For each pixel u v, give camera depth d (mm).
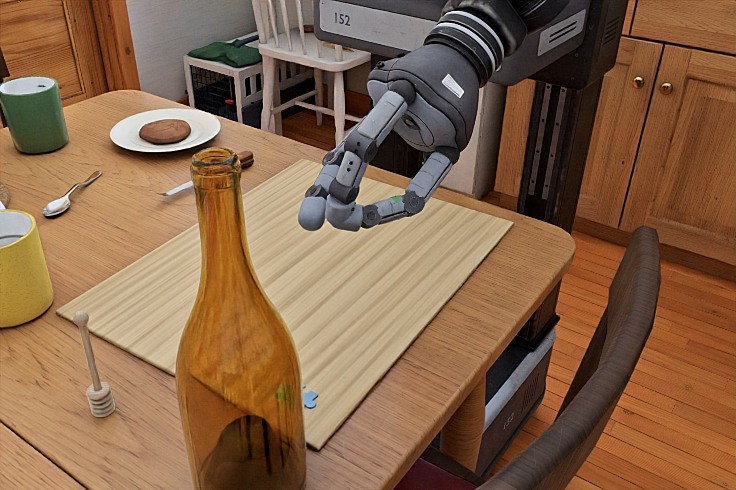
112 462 573
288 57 2459
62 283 781
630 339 512
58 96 1046
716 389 1710
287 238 856
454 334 717
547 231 890
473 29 518
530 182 1276
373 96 527
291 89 3045
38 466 569
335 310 738
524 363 1411
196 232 864
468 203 949
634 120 1999
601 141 2087
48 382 650
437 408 630
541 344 1461
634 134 2017
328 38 1063
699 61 1831
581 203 2213
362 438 599
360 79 3079
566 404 758
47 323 722
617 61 1953
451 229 880
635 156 2047
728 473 1496
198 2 2935
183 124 1104
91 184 978
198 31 2987
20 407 623
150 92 2880
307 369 661
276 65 2716
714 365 1783
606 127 2060
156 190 966
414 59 500
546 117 1201
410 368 673
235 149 1082
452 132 505
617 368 486
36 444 589
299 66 3193
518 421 1471
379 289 770
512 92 2181
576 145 1234
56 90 1038
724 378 1743
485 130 2301
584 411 451
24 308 708
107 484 555
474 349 698
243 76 2787
